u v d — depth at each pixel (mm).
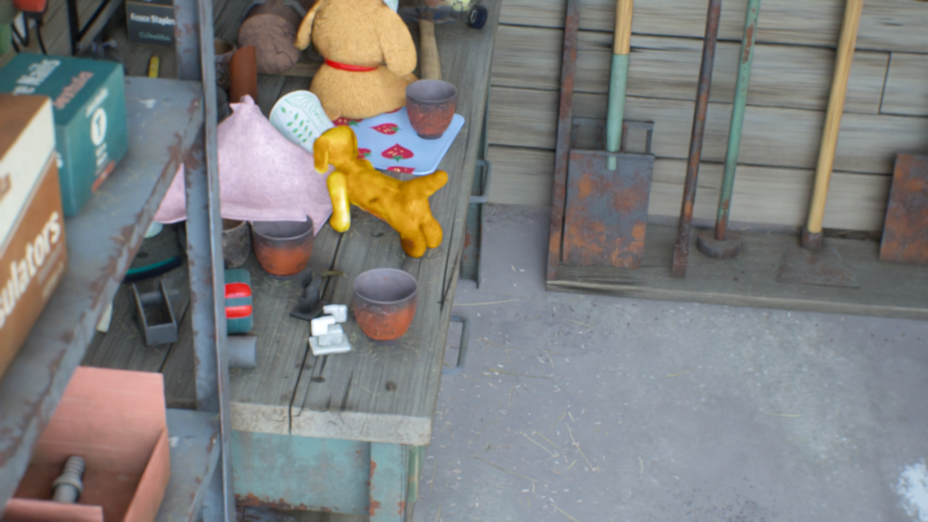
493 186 3734
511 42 3540
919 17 3435
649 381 3226
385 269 1793
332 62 2236
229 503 1664
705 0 3453
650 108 3598
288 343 1777
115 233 1191
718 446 3048
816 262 3604
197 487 1522
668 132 3625
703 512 2875
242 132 2029
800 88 3543
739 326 3420
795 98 3557
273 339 1782
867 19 3447
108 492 1501
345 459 1799
